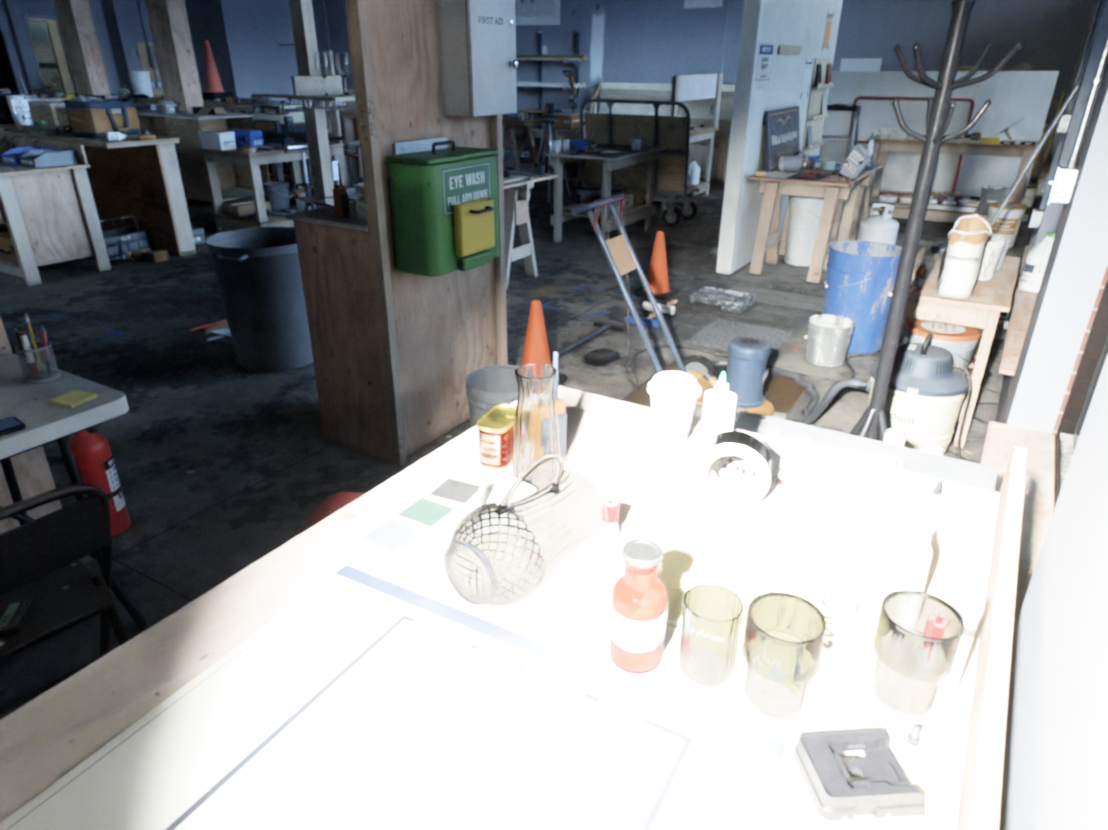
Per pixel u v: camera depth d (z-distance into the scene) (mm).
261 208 6835
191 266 6184
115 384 3946
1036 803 625
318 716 812
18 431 1810
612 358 4254
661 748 776
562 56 11867
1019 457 1176
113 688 854
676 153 7654
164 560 2570
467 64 2830
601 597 999
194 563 2555
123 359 4273
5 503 2394
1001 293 3226
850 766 749
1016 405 2468
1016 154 6978
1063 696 624
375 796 725
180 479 3062
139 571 2515
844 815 706
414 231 2774
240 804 718
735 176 5737
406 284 3002
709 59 10872
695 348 4471
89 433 2571
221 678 861
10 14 12267
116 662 890
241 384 3958
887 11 9565
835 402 3794
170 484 3026
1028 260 3906
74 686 857
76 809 714
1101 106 2132
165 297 5380
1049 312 2329
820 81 6862
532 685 853
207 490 2985
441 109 2952
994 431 2453
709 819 705
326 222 2869
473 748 775
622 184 8155
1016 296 3865
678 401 1334
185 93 8417
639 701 833
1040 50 8931
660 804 719
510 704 827
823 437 1872
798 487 1259
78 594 1705
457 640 918
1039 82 7333
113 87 13906
